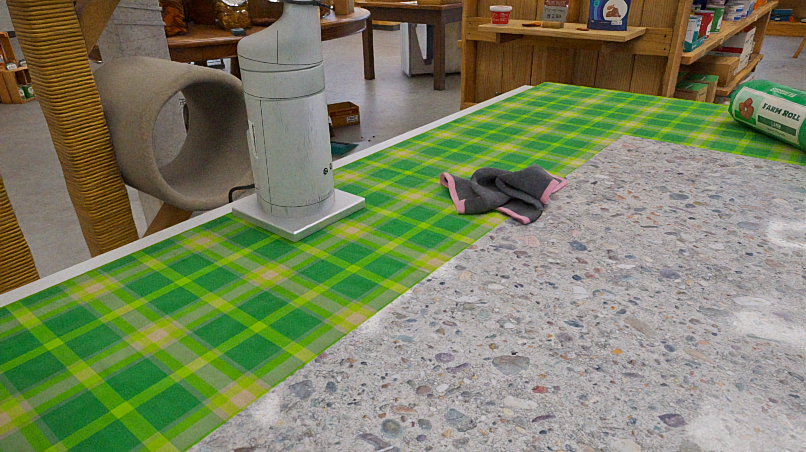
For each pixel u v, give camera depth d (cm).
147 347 45.8
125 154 136.0
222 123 166.9
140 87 134.9
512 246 59.7
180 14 282.9
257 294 52.5
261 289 53.3
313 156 62.0
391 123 396.1
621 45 188.7
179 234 64.1
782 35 716.3
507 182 68.2
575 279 53.5
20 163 336.4
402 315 48.9
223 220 67.2
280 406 39.4
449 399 39.6
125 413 39.2
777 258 56.2
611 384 40.6
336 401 39.7
